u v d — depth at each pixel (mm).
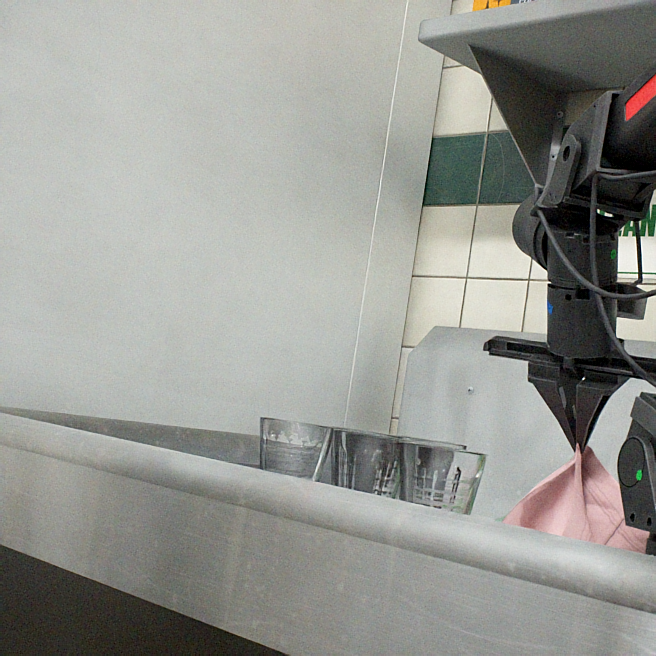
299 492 708
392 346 1656
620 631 542
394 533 645
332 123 1537
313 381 1541
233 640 1464
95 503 854
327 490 698
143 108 1313
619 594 543
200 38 1366
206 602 750
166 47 1331
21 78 1198
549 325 932
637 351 1385
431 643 618
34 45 1207
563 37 1323
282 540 710
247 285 1445
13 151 1197
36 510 908
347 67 1552
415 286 1674
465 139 1651
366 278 1607
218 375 1419
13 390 1213
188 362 1383
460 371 1526
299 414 1526
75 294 1262
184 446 1277
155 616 1370
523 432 1441
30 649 1248
